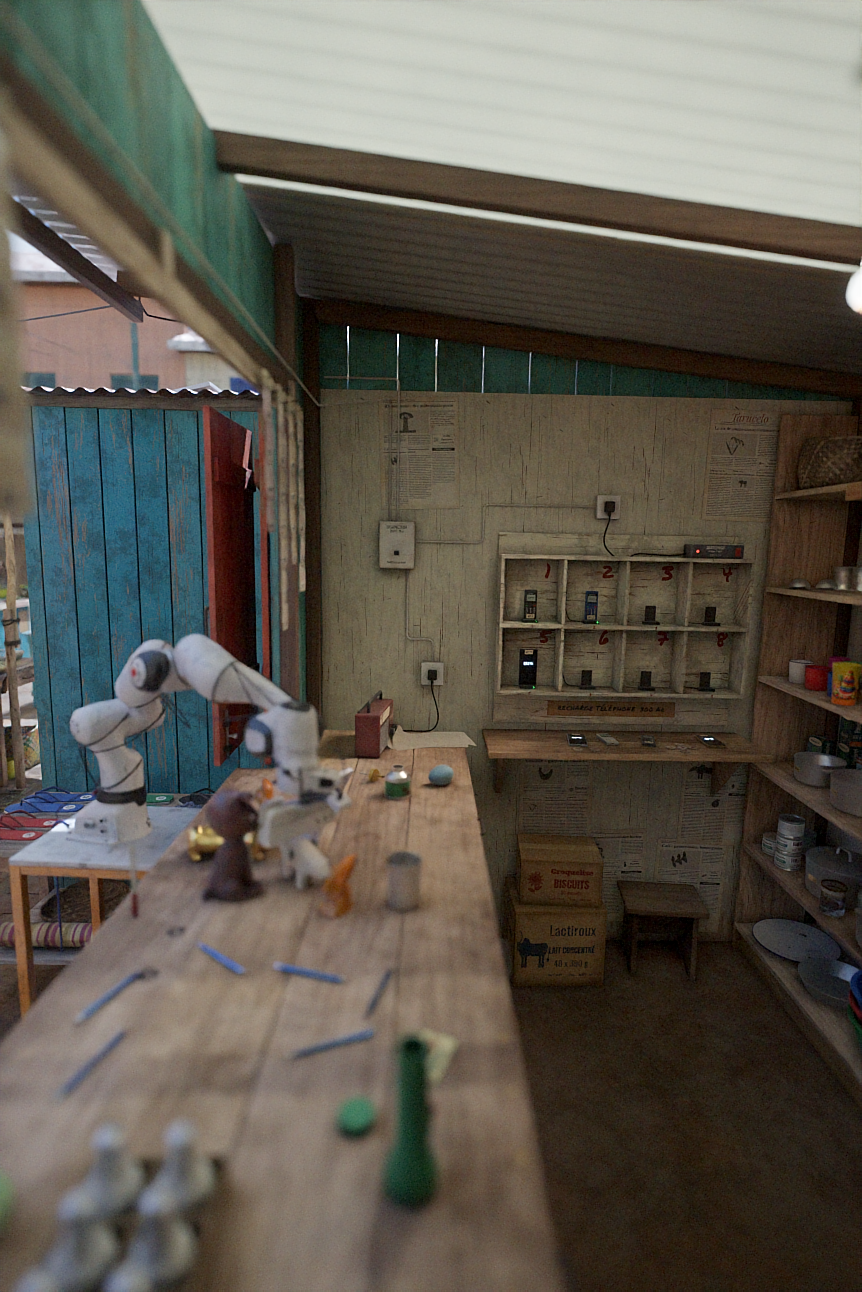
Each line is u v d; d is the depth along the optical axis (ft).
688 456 8.237
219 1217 2.332
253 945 3.965
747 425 8.185
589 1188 5.637
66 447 8.513
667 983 8.306
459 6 3.382
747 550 8.420
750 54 3.444
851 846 8.304
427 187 4.660
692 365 7.922
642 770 8.832
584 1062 7.010
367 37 3.662
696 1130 6.219
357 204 5.452
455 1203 2.440
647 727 8.745
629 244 5.525
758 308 6.529
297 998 3.517
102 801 6.114
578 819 8.915
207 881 4.493
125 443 8.504
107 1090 2.908
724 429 8.188
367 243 6.182
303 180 4.713
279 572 6.756
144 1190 2.452
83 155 2.557
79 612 8.814
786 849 8.088
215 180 4.607
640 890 8.709
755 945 8.490
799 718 8.589
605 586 8.422
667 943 9.144
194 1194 2.285
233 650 7.401
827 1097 6.624
